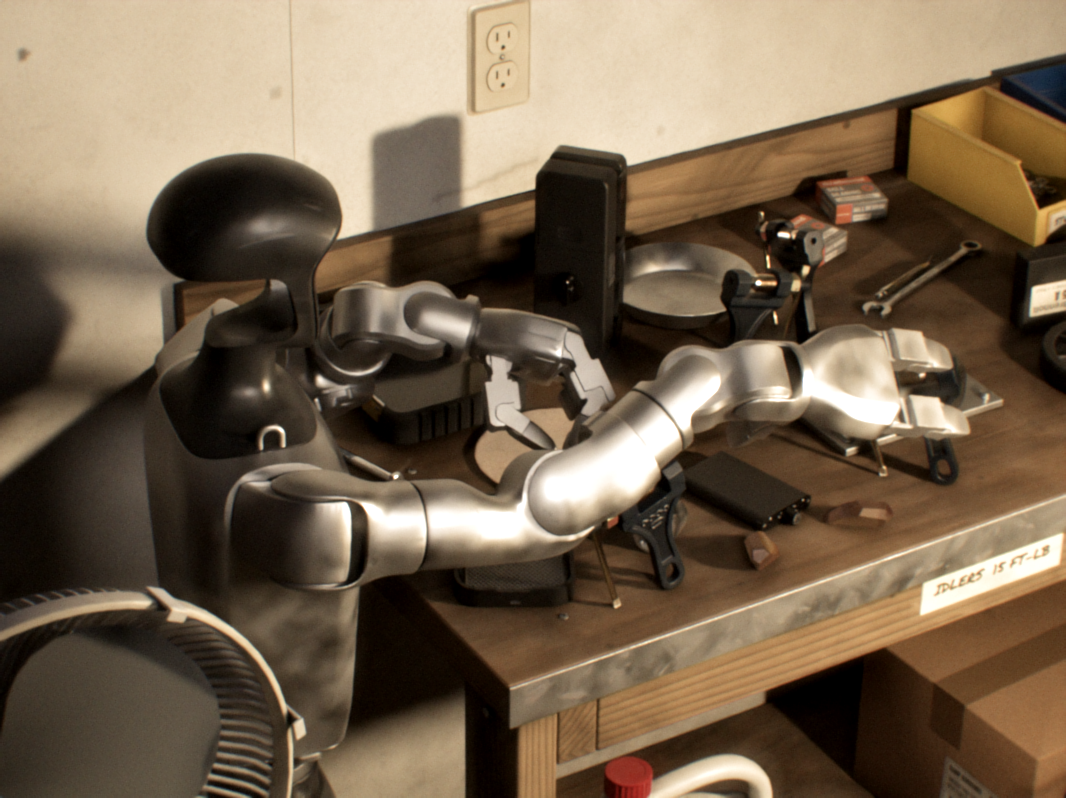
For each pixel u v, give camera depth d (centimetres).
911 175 299.5
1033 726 294.3
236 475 206.3
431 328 229.0
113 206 257.5
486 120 275.0
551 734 231.8
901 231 289.9
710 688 239.2
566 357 228.6
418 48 267.2
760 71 290.2
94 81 250.7
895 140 301.0
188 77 255.6
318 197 204.4
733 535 240.7
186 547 210.4
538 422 255.8
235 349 208.7
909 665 304.0
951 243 287.7
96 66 250.1
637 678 228.6
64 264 257.4
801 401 216.0
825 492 246.7
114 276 260.8
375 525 202.6
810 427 255.5
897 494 246.5
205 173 203.5
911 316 274.3
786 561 237.3
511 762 232.2
